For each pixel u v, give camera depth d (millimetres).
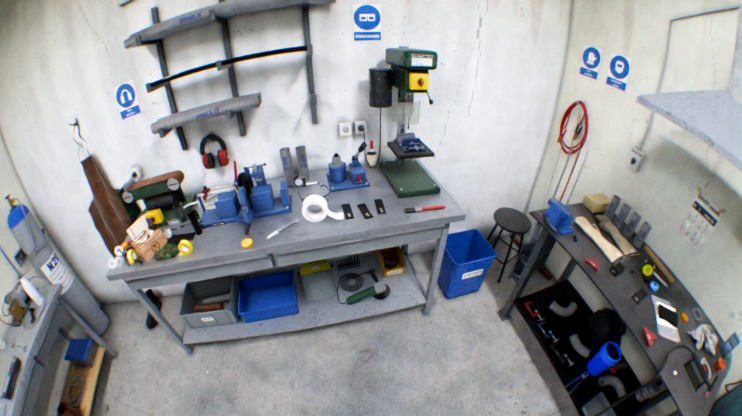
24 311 776
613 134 1267
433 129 1665
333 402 1429
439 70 1416
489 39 1320
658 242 1057
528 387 1407
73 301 1306
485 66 1438
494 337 1717
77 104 880
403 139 1364
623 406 971
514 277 1670
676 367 547
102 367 1365
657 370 574
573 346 1337
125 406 1192
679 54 583
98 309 1588
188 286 1698
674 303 771
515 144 1874
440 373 1553
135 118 1110
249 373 1543
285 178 1532
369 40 1232
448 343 1712
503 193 2172
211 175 1490
